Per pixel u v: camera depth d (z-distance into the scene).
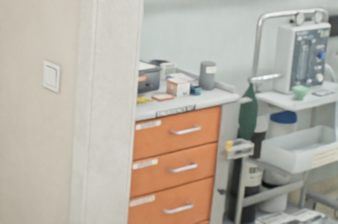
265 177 3.813
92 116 2.328
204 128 2.938
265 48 3.865
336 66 4.269
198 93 2.964
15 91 2.648
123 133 2.414
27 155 2.617
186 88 2.947
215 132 2.980
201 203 3.010
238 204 3.565
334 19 4.105
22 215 2.673
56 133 2.473
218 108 2.964
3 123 2.726
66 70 2.406
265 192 3.672
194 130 2.852
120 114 2.392
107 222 2.443
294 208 3.879
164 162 2.843
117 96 2.372
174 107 2.811
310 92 3.527
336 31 4.135
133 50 2.377
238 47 3.742
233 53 3.728
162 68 2.995
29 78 2.573
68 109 2.412
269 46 3.881
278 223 3.490
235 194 3.672
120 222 2.477
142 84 2.946
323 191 4.428
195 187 2.971
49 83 2.469
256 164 3.467
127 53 2.365
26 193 2.641
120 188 2.449
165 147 2.831
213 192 3.027
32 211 2.620
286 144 3.583
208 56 3.628
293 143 3.615
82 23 2.302
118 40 2.335
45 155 2.531
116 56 2.341
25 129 2.615
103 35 2.297
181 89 2.932
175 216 2.934
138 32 2.376
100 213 2.418
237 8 3.689
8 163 2.720
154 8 3.374
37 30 2.517
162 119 2.796
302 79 3.505
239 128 3.420
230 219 3.708
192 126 2.896
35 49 2.534
